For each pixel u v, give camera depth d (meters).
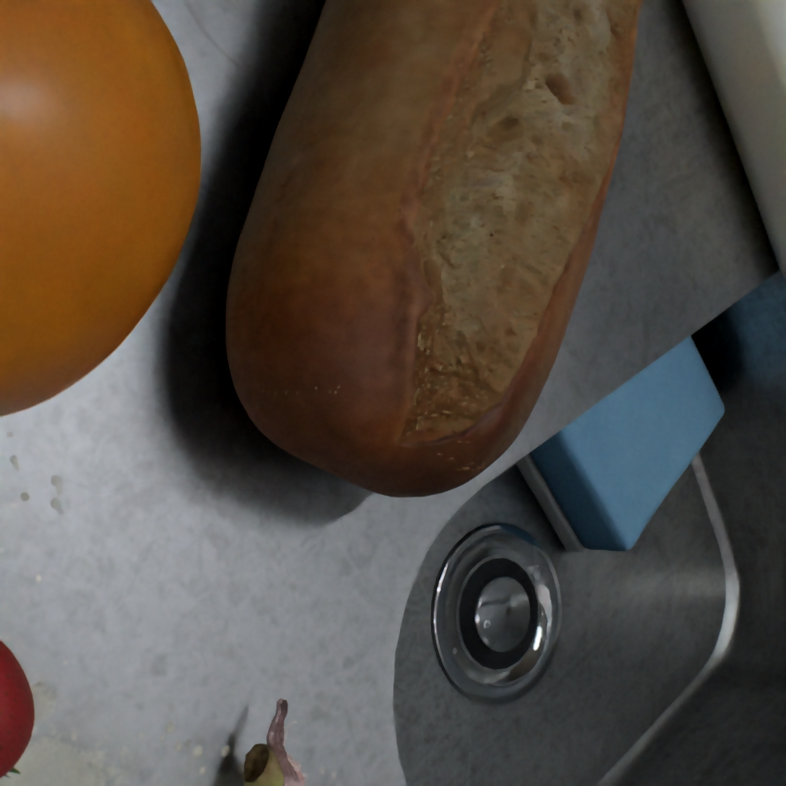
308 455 0.194
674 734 0.515
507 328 0.193
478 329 0.189
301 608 0.218
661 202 0.304
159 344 0.203
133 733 0.194
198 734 0.202
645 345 0.294
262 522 0.214
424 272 0.183
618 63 0.221
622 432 0.464
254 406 0.191
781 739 0.483
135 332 0.200
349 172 0.186
